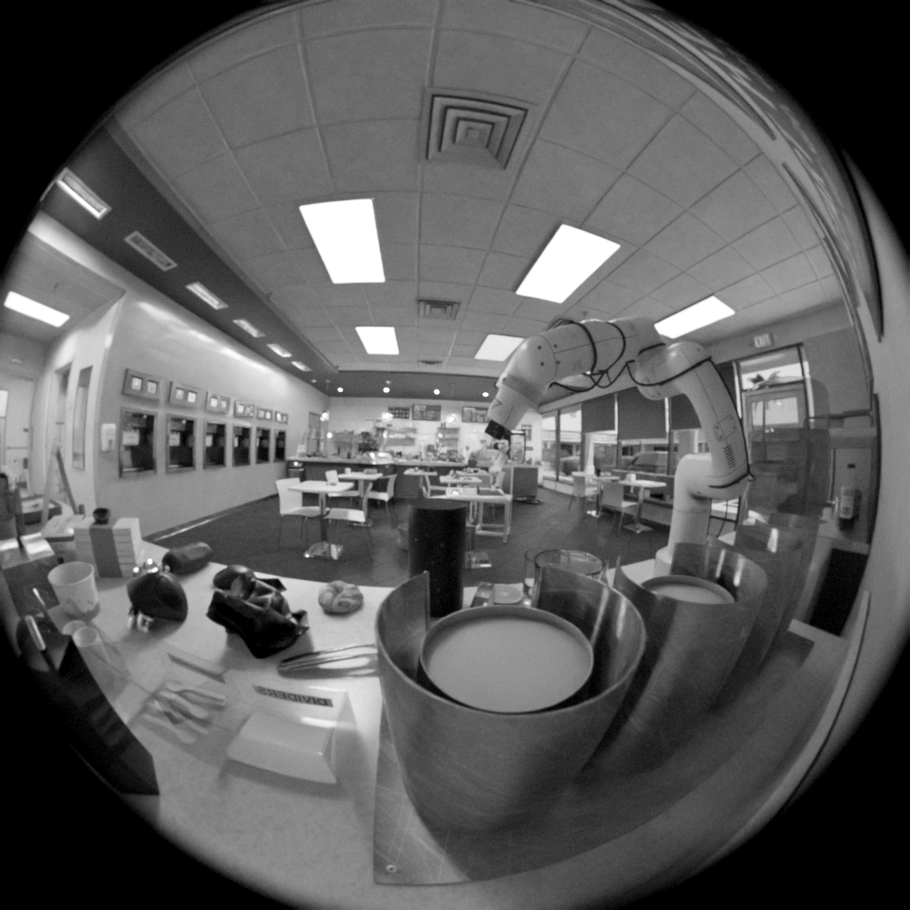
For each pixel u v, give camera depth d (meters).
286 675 0.225
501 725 0.061
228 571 0.386
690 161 0.614
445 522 0.414
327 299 2.817
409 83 0.499
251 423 4.256
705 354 0.288
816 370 0.676
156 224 0.746
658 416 4.349
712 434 0.296
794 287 1.016
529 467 6.928
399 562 2.697
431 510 0.412
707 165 0.568
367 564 2.564
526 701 0.095
